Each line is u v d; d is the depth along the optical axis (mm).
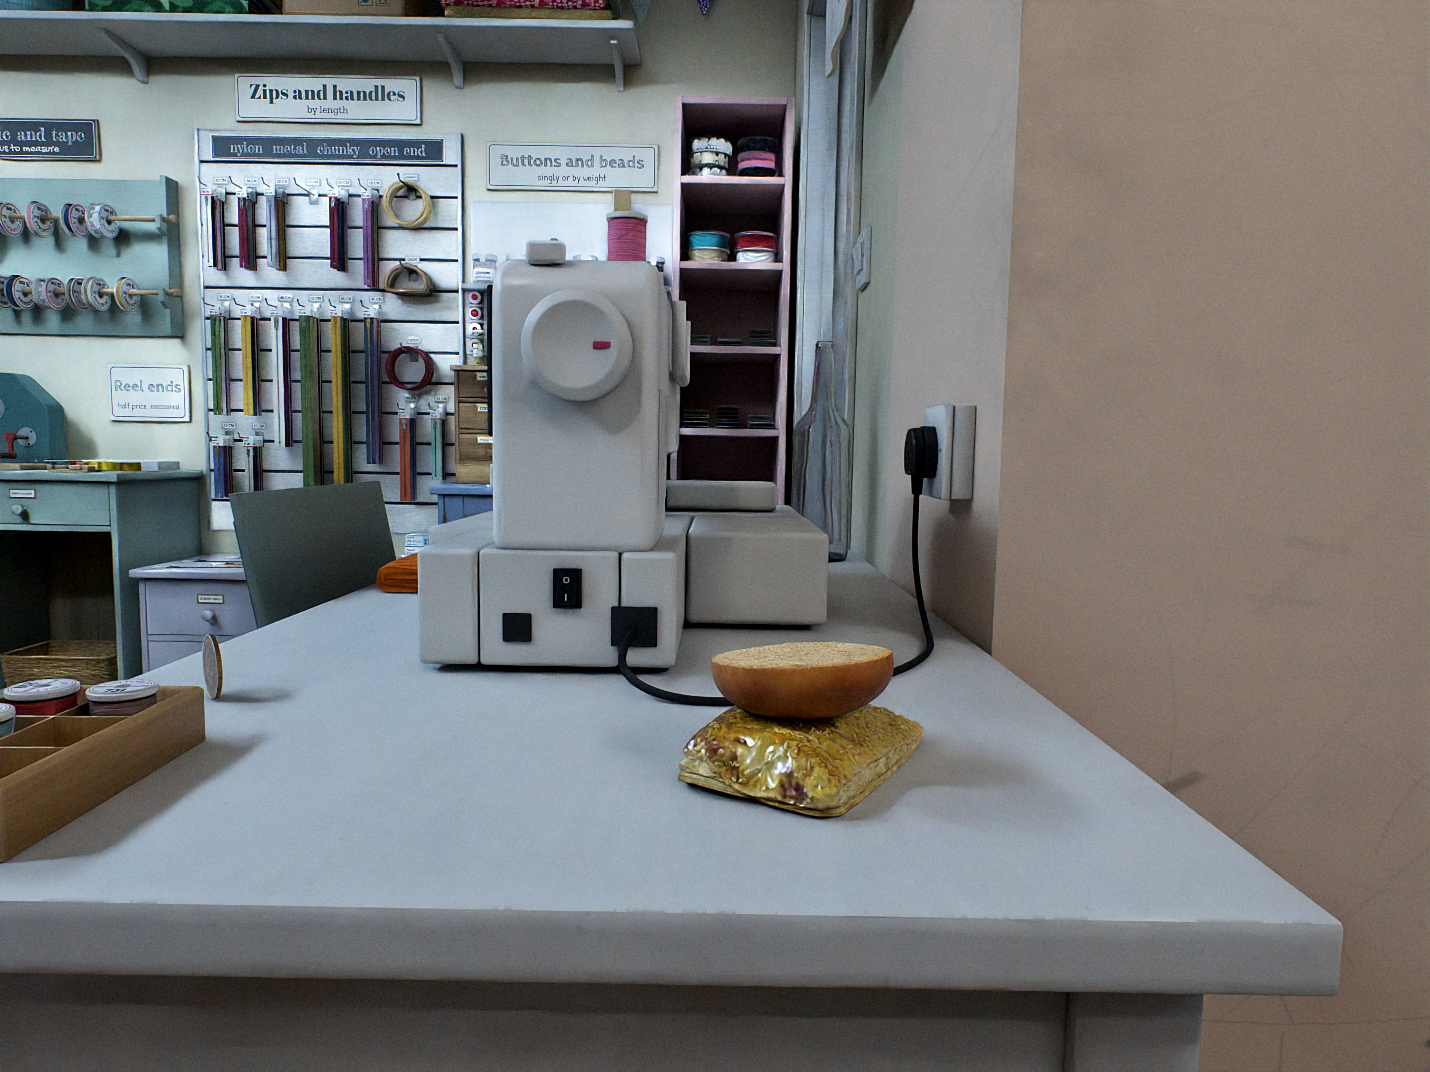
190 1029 366
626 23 2754
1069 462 756
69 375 3126
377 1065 367
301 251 3067
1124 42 724
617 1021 365
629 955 325
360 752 483
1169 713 776
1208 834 397
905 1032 365
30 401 2937
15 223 3010
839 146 2526
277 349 3057
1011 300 743
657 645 649
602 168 3042
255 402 3074
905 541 1132
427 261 3079
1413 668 771
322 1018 365
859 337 1535
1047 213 737
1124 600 766
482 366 2808
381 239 3063
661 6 3006
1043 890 343
